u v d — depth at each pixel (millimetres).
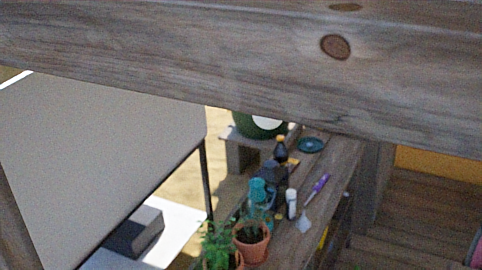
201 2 470
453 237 3034
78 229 1870
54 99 1618
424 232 3092
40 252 1705
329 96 457
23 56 640
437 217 3200
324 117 471
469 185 3459
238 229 1737
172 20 495
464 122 407
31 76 1508
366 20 403
